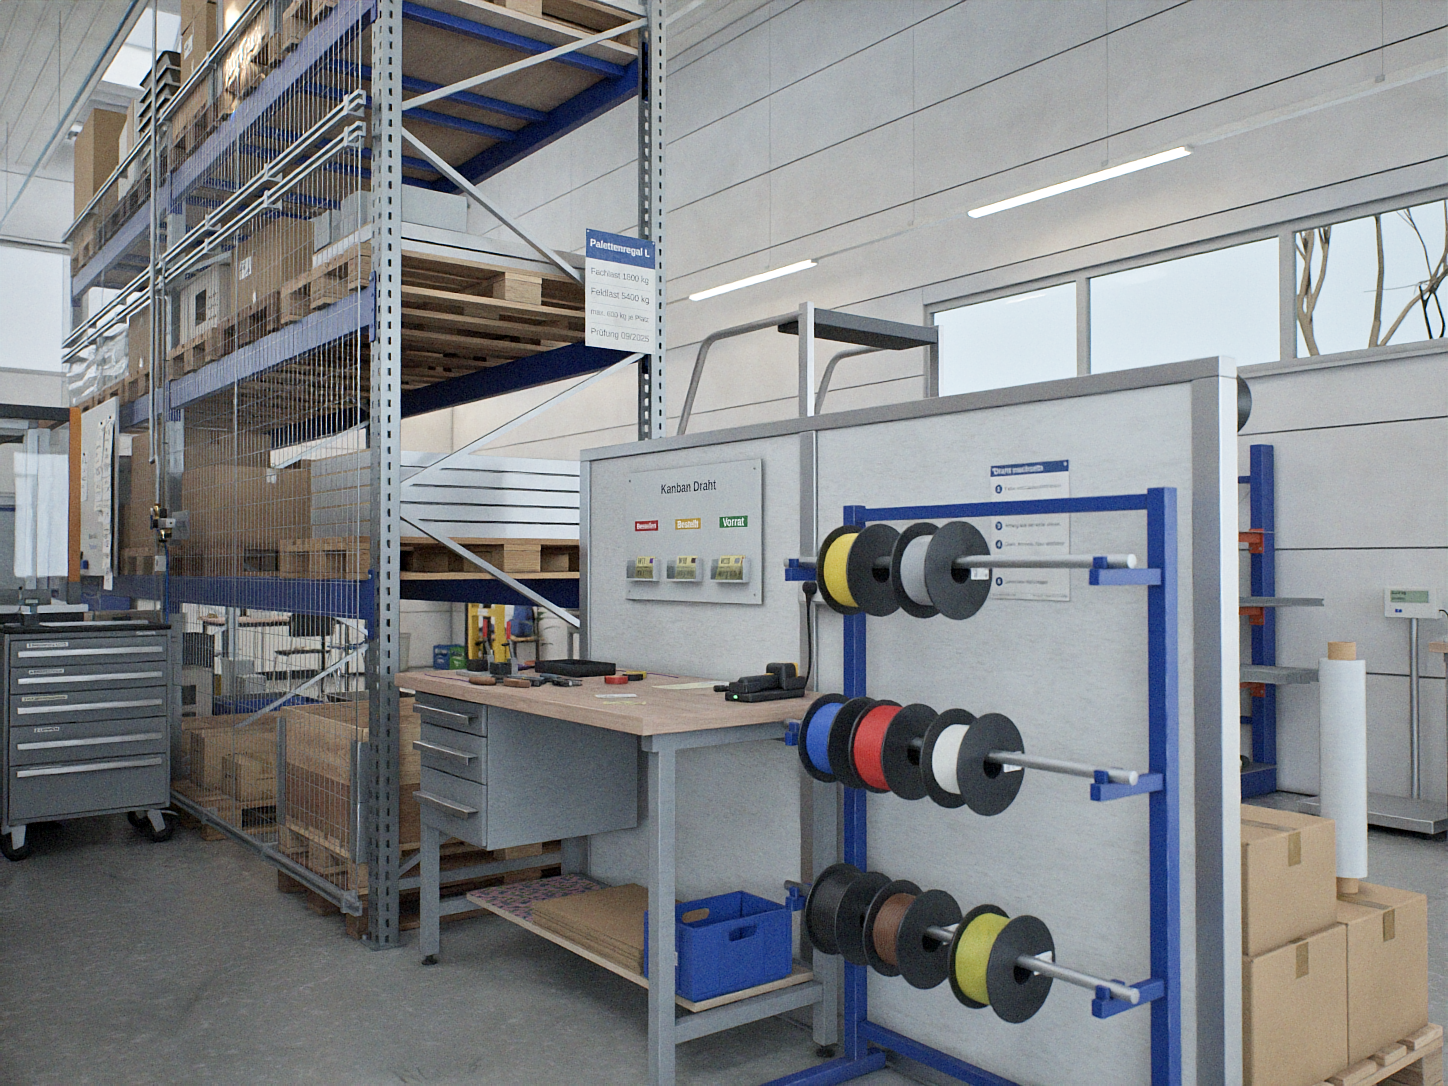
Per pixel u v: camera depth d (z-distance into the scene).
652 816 2.677
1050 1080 2.550
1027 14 7.807
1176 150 6.467
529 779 3.375
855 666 2.850
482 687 3.225
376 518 3.845
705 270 10.557
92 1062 2.925
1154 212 7.059
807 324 3.384
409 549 5.869
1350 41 6.175
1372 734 6.054
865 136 8.985
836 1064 2.813
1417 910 2.755
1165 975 2.195
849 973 2.851
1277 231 6.502
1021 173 7.832
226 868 4.802
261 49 4.696
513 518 4.322
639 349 4.423
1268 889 2.391
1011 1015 2.242
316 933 3.951
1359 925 2.589
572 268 4.293
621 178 11.654
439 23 4.200
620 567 3.902
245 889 4.490
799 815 3.195
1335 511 6.211
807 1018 3.147
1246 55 6.619
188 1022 3.181
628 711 2.691
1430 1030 2.747
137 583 6.316
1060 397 2.541
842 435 3.079
